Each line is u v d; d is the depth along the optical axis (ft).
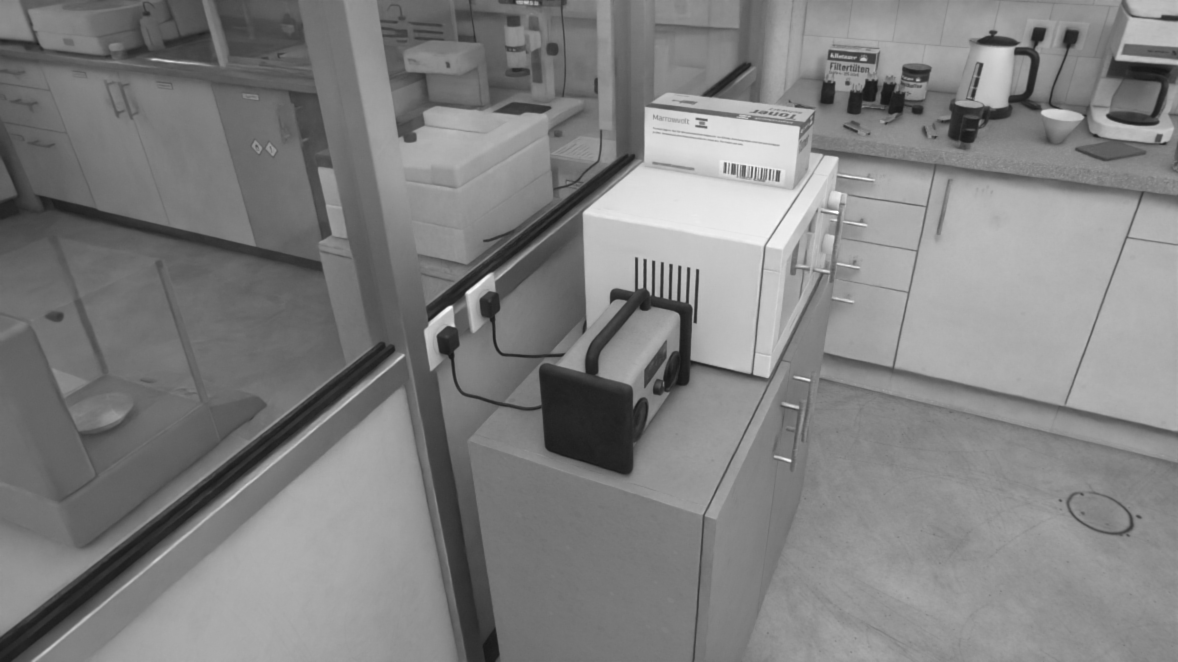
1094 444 7.966
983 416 8.389
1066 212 6.842
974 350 7.849
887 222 7.597
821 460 7.859
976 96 7.623
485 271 4.752
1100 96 7.413
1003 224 7.127
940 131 7.375
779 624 6.225
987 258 7.343
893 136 7.271
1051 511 7.189
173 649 3.136
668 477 3.849
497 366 5.086
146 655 3.021
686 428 4.167
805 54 8.953
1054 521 7.083
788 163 4.594
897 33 8.422
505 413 4.310
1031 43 7.920
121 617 2.827
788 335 4.778
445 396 4.592
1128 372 7.285
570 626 4.570
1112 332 7.171
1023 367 7.711
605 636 4.464
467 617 5.315
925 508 7.261
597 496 3.889
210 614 3.277
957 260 7.478
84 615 2.707
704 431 4.142
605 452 3.826
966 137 6.847
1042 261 7.136
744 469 4.008
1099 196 6.664
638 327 4.087
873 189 7.497
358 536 4.108
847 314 8.276
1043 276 7.197
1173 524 7.020
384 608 4.478
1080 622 6.167
